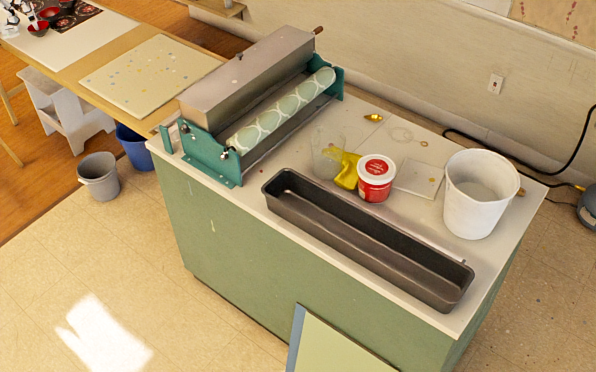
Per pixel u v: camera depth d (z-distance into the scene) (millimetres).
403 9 3112
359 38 3462
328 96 2183
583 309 2485
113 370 2317
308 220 1621
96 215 2948
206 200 1974
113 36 2627
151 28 2668
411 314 1549
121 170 3191
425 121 3460
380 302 1619
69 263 2722
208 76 1860
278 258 1879
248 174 1885
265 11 3863
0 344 2391
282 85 2073
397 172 1882
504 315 2482
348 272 1621
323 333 1960
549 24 2589
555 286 2582
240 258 2090
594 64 2555
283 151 1963
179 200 2138
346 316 1816
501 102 3059
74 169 3204
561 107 2821
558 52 2647
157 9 4554
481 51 2945
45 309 2530
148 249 2784
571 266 2661
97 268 2701
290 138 2011
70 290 2608
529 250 2740
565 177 3048
